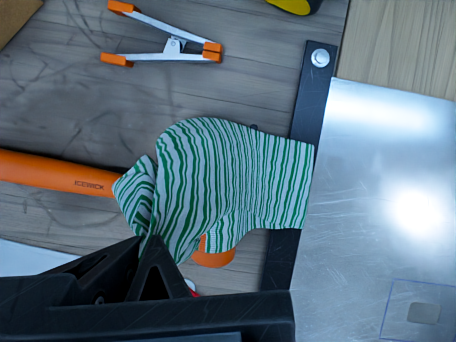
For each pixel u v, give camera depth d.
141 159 0.164
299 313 0.309
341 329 0.313
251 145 0.263
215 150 0.204
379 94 0.289
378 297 0.312
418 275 0.312
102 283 0.084
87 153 0.280
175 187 0.147
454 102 0.294
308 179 0.277
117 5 0.250
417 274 0.312
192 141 0.190
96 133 0.279
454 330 0.322
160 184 0.139
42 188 0.281
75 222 0.287
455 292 0.317
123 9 0.251
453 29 0.288
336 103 0.288
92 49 0.271
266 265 0.294
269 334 0.061
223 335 0.059
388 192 0.300
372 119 0.291
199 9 0.273
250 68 0.281
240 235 0.271
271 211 0.263
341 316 0.312
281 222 0.268
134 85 0.276
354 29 0.282
